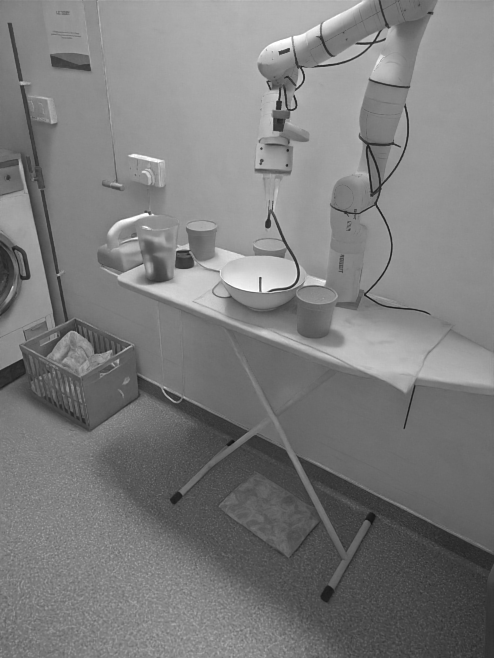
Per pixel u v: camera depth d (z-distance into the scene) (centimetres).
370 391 164.7
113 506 186.5
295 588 161.6
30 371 231.2
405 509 176.4
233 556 170.5
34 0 177.8
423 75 118.1
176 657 143.7
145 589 160.1
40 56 187.5
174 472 201.0
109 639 147.3
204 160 164.3
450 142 120.6
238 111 149.7
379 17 101.8
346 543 175.9
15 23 187.8
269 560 169.6
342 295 137.1
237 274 141.9
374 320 132.6
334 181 141.5
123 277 150.7
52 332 233.7
